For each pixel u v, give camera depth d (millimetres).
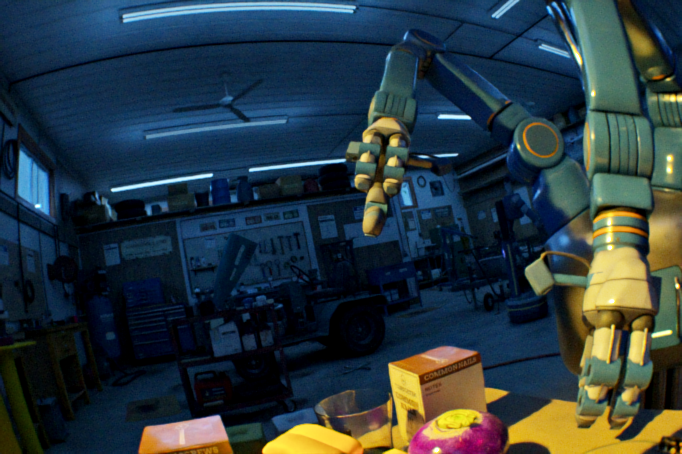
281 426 1454
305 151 8590
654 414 255
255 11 3523
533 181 711
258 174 9596
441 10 3969
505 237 3959
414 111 574
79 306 5149
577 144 7784
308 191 7501
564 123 7698
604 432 282
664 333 401
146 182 7941
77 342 4931
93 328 5206
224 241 6874
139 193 8764
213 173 8472
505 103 705
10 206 3156
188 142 6601
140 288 5891
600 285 242
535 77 6193
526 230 9927
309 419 1492
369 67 5275
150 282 5962
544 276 282
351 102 6438
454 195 12383
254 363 3932
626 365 198
